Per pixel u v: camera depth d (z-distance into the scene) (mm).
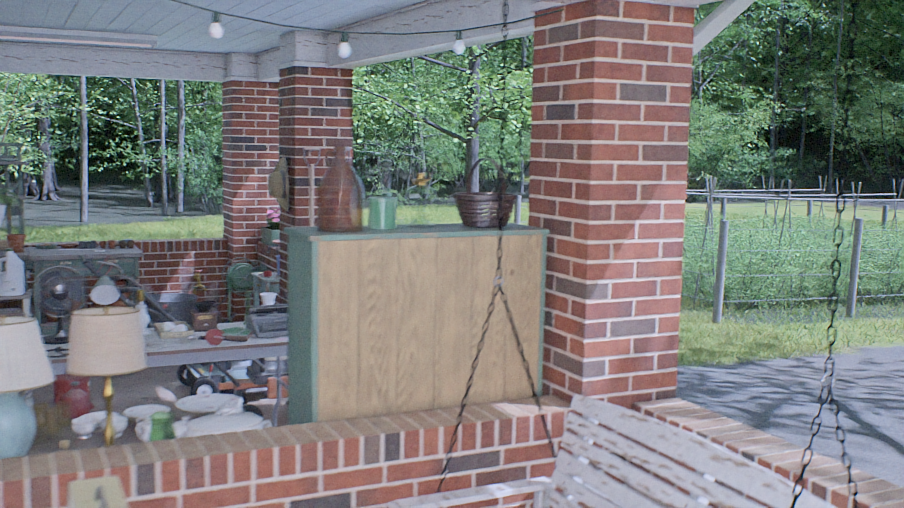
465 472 3160
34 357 2937
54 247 7790
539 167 3539
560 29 3375
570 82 3334
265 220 8339
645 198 3345
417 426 3103
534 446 3263
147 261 8285
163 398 6493
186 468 2746
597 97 3209
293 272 3276
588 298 3289
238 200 8349
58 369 4518
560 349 3451
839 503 2576
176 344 4845
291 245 3287
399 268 3198
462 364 3347
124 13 5716
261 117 8351
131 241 7940
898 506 2482
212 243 8510
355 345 3162
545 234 3435
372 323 3179
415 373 3271
